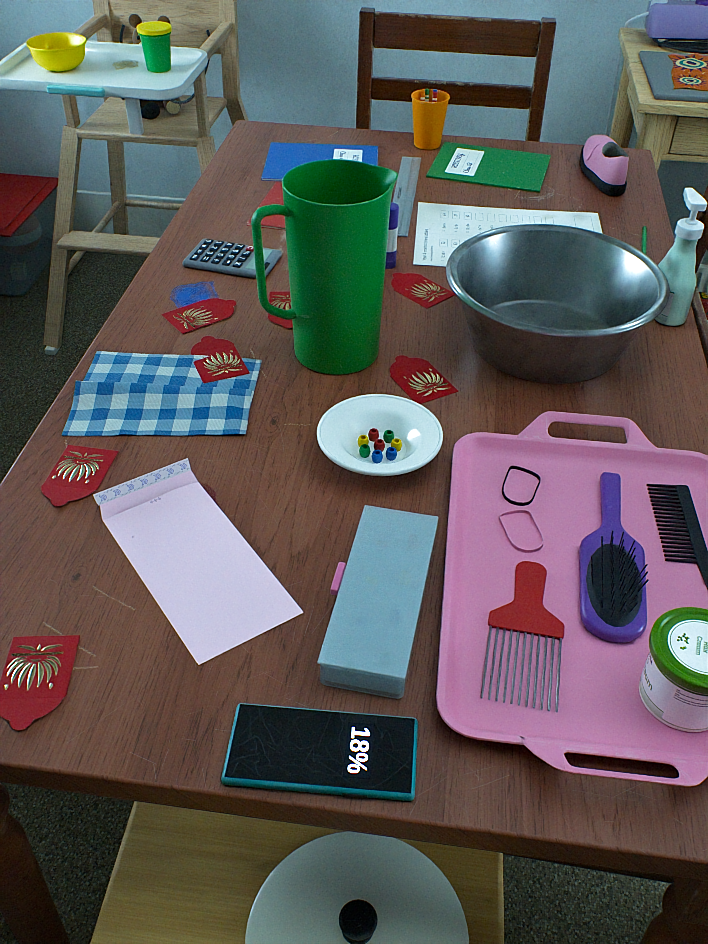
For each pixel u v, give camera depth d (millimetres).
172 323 1224
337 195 1104
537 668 805
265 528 939
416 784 726
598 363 1119
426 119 1645
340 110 2593
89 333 2560
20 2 2517
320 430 1006
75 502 962
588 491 986
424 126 1656
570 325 1238
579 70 2436
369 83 1908
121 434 1044
